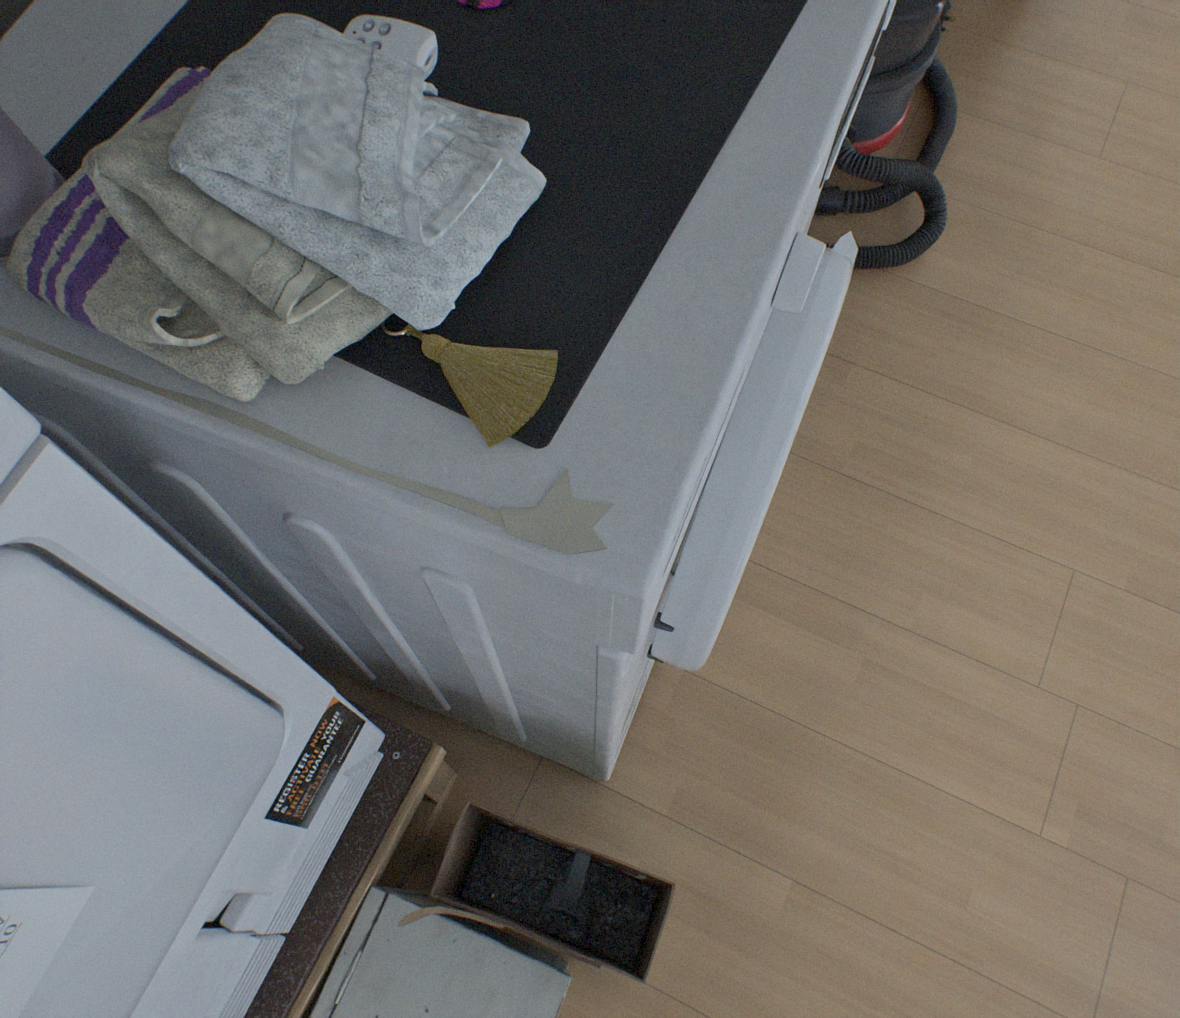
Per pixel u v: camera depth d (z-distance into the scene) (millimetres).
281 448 535
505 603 641
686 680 1345
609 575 507
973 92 1758
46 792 458
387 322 562
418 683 1090
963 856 1258
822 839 1266
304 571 804
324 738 829
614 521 519
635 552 512
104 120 618
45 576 405
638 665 884
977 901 1238
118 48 647
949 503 1449
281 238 519
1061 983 1203
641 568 508
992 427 1498
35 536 393
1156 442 1489
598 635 623
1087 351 1551
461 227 551
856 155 1516
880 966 1209
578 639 652
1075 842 1266
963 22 1823
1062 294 1592
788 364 766
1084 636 1371
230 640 589
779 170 610
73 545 417
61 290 531
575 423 541
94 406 599
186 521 807
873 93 1480
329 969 979
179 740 566
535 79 633
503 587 607
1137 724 1325
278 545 753
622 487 526
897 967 1208
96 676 463
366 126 533
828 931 1224
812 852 1259
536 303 567
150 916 618
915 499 1451
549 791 1287
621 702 821
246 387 533
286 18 593
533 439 533
